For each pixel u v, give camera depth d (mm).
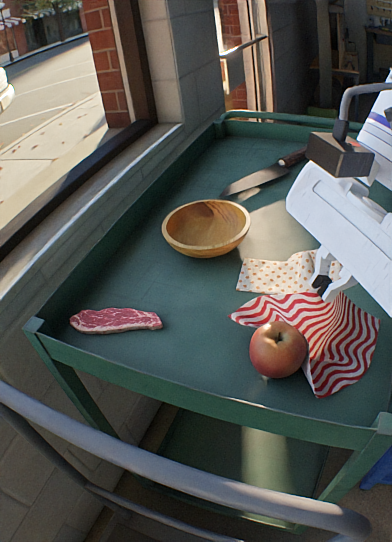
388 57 3958
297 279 569
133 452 310
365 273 333
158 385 430
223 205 698
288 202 427
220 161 917
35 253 699
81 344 530
